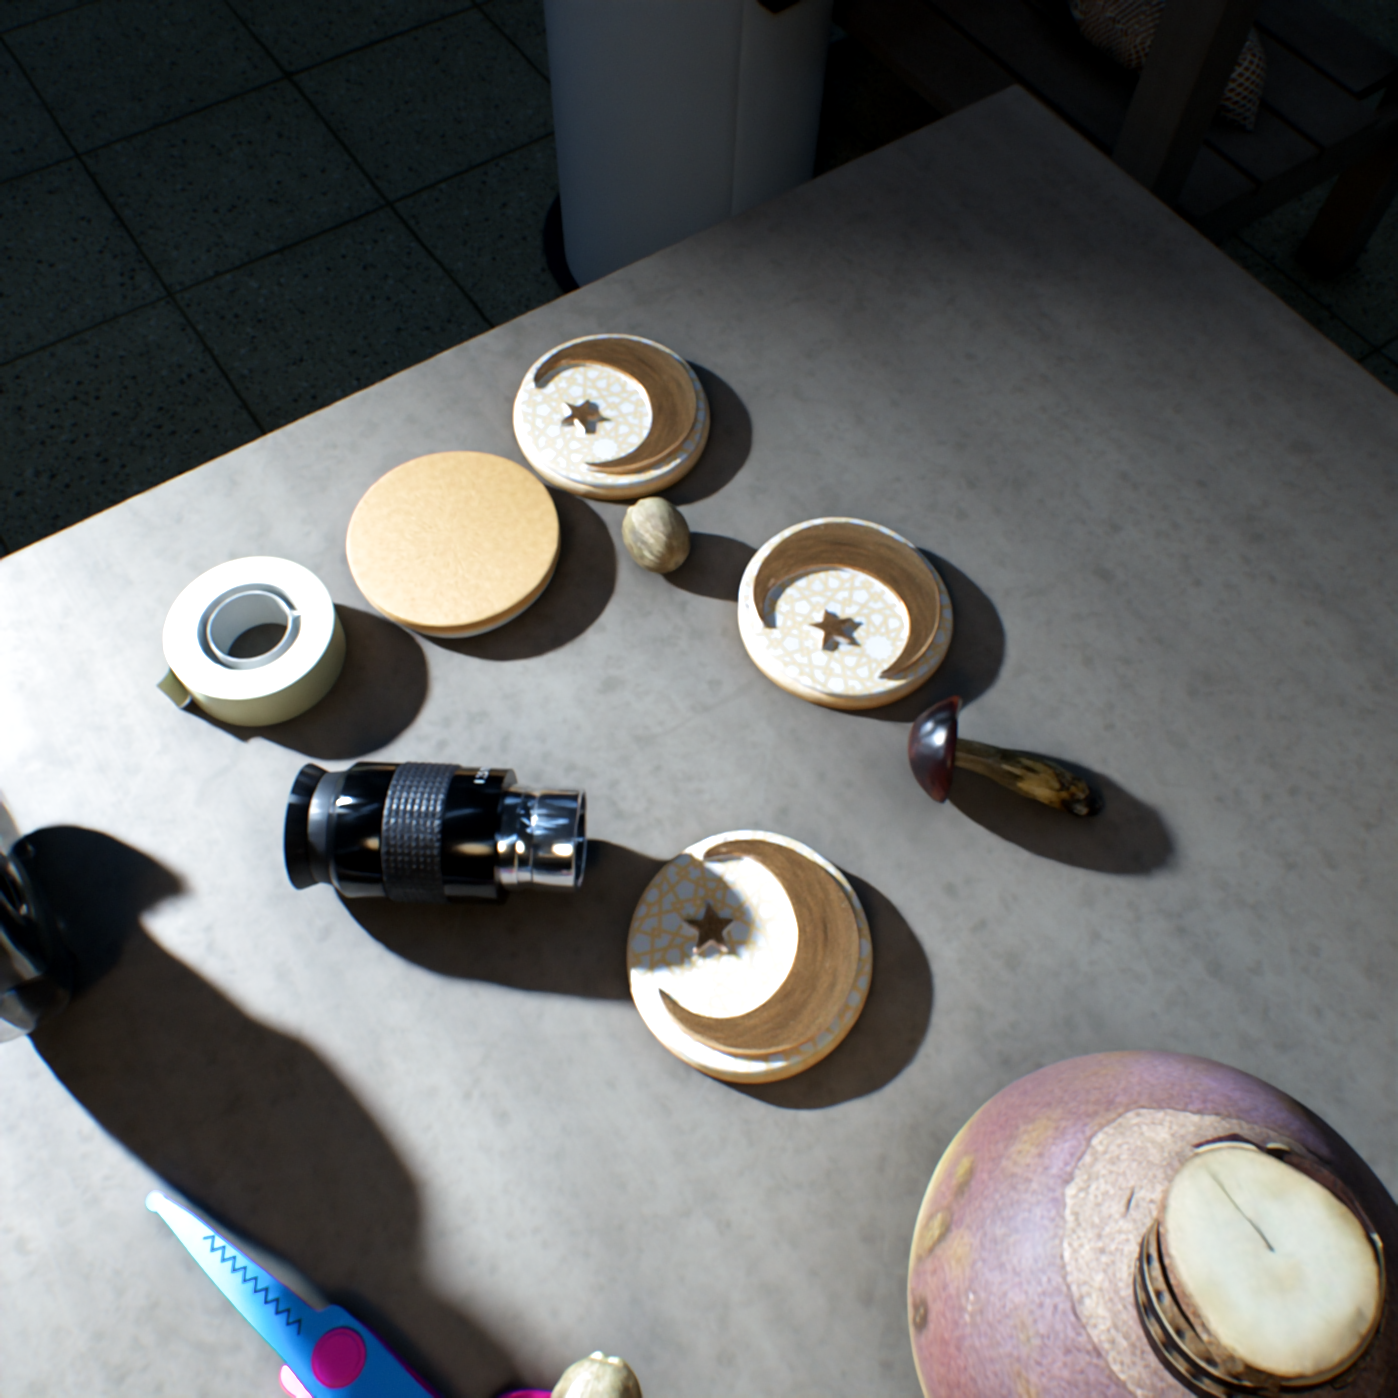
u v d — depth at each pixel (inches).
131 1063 14.49
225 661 16.40
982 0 57.60
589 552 18.15
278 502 18.41
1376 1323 9.39
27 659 17.02
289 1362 12.82
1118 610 17.94
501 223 64.23
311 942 15.25
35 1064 14.45
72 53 69.68
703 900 15.26
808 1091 14.57
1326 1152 10.80
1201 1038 15.01
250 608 17.03
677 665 17.28
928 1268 11.57
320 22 71.69
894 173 22.30
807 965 14.80
